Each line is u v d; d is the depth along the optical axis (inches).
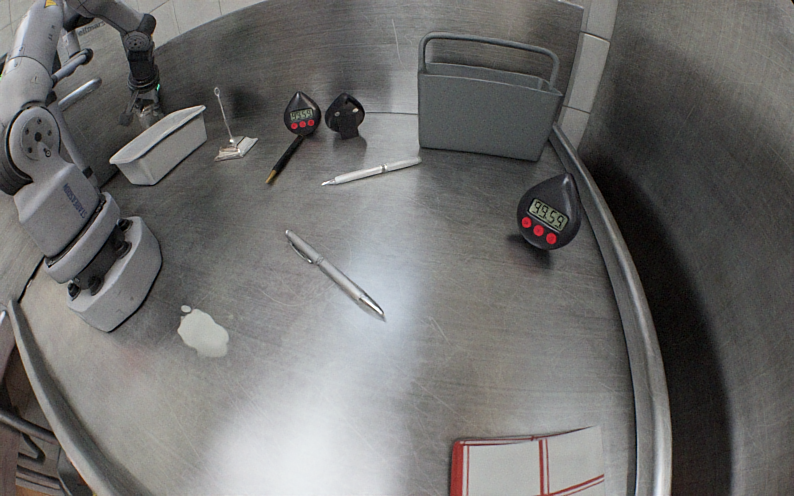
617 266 8.34
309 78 17.95
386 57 15.98
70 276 5.49
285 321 8.28
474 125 13.43
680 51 5.17
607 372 6.61
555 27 11.52
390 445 5.90
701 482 2.59
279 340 7.84
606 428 5.46
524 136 13.27
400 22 13.83
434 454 5.70
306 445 5.83
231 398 6.51
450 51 14.83
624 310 7.48
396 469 5.47
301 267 9.72
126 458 4.39
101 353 6.72
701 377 4.77
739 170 3.78
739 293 3.86
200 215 12.05
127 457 4.43
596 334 7.53
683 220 7.04
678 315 6.83
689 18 3.67
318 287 9.14
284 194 12.71
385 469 5.48
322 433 6.07
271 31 14.93
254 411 6.33
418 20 13.53
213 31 14.60
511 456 4.93
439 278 9.30
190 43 15.26
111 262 7.48
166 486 4.25
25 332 5.54
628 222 11.19
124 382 6.19
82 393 5.34
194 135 17.13
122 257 7.77
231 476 4.98
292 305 8.67
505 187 12.75
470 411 6.41
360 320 8.32
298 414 6.38
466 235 10.61
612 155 12.70
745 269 3.69
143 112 16.05
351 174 12.93
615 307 8.11
